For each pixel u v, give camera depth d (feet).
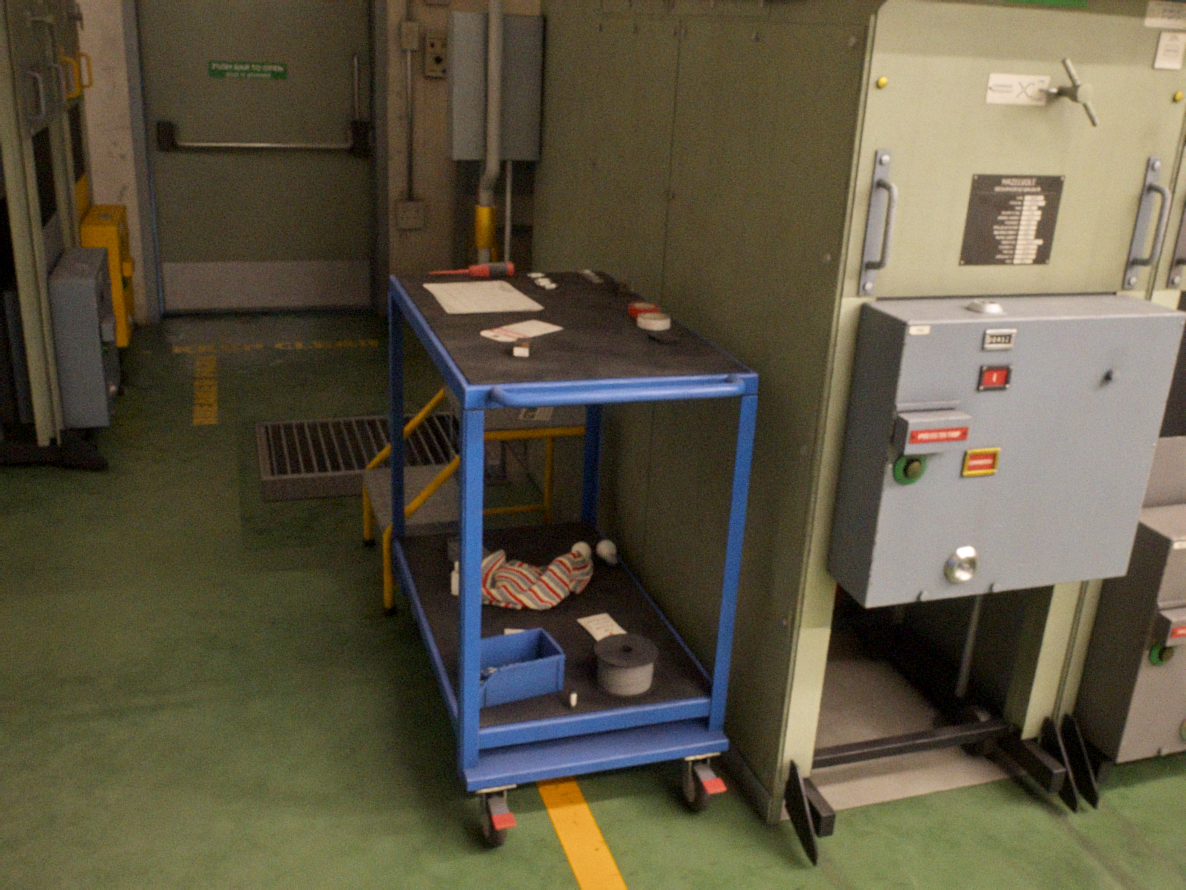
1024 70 5.610
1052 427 5.899
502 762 6.539
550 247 10.715
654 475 8.391
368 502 10.055
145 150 16.041
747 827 6.849
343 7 16.701
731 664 7.260
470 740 6.407
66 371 11.368
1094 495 6.159
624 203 8.648
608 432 9.362
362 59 17.034
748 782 7.103
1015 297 6.093
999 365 5.636
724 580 6.570
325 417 13.398
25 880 6.114
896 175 5.591
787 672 6.523
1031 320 5.617
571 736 6.813
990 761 7.587
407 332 17.184
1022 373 5.715
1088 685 7.197
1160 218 6.007
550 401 5.639
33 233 10.470
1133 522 6.324
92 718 7.540
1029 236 5.957
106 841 6.438
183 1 16.021
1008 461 5.886
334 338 16.663
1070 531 6.196
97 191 16.044
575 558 8.058
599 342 6.593
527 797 7.011
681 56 7.422
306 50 16.748
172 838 6.493
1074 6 5.567
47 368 11.017
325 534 10.398
